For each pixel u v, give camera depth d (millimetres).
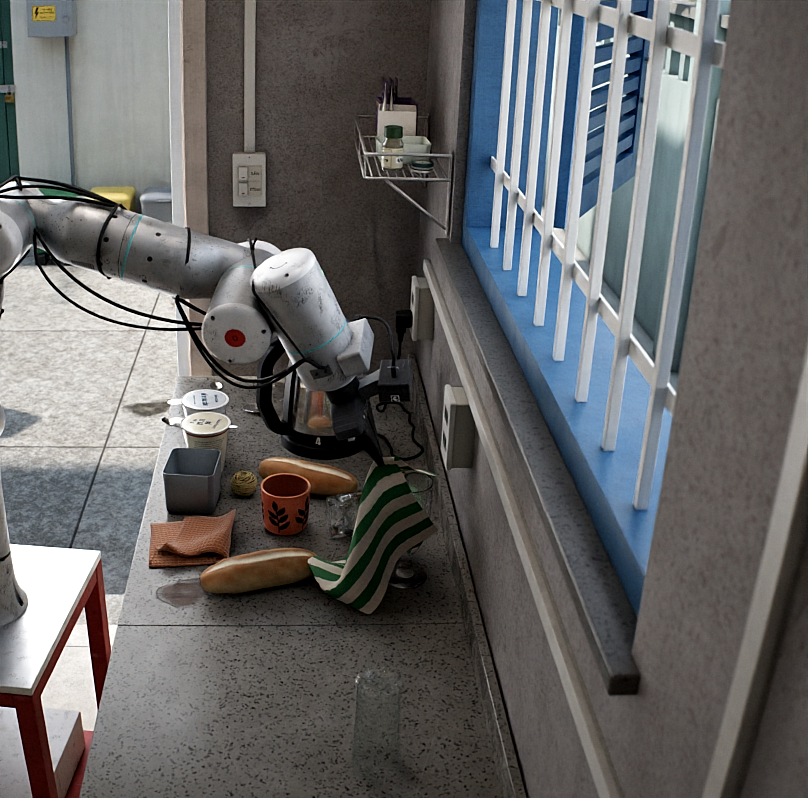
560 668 1076
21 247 1505
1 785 1975
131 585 1734
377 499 1686
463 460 1719
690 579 756
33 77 5770
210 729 1435
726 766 645
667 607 804
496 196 1767
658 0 943
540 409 1331
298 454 2174
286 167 2397
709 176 720
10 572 1869
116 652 1574
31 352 4753
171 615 1667
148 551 1829
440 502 1959
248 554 1742
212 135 2351
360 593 1668
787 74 594
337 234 2473
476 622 1589
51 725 2143
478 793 1349
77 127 5913
